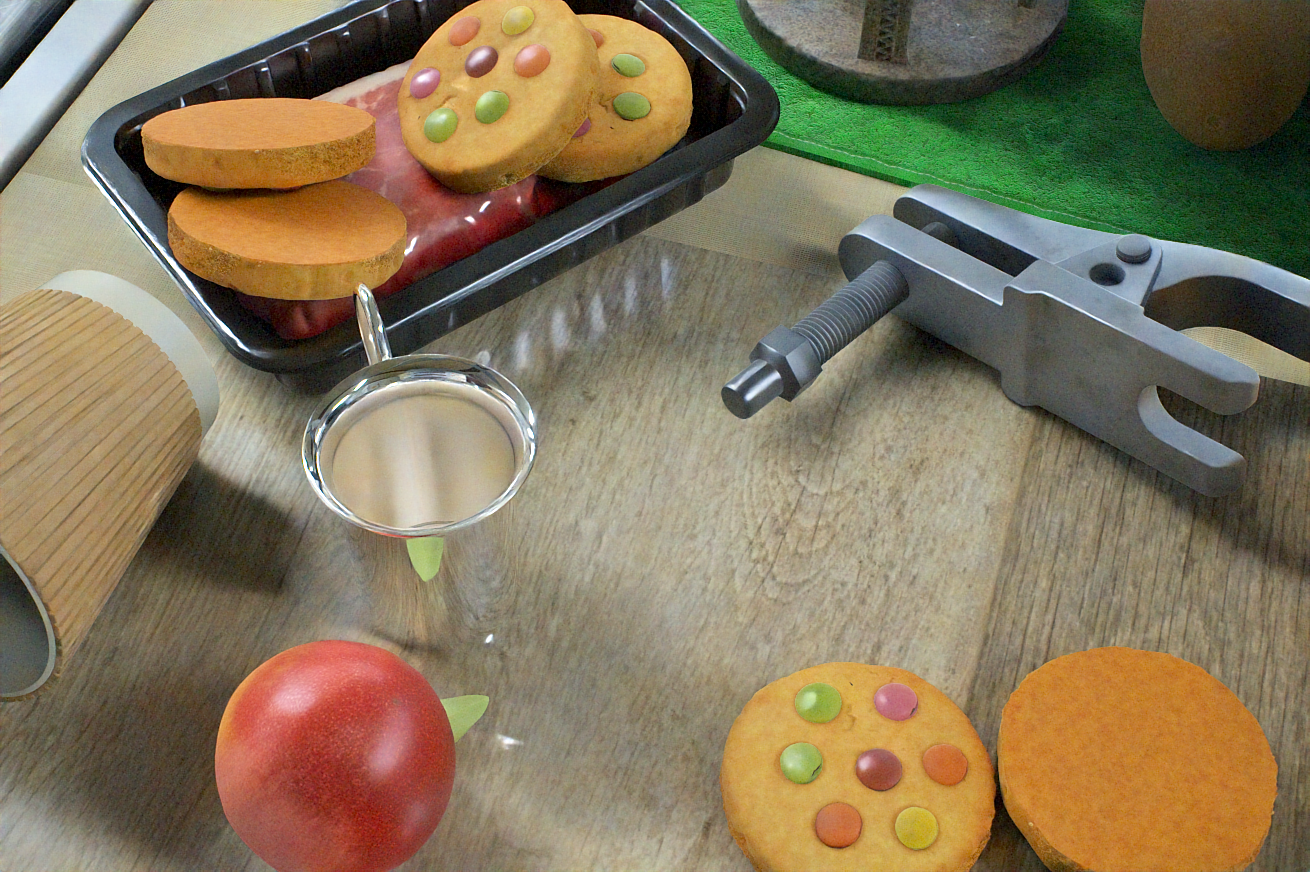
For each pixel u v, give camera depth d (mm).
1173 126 719
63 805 543
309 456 534
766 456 633
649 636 585
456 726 552
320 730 480
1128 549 609
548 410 645
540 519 614
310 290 603
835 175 727
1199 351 579
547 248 638
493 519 539
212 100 696
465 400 563
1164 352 581
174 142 622
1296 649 585
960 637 586
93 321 563
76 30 769
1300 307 611
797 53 748
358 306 583
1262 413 649
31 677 552
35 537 510
